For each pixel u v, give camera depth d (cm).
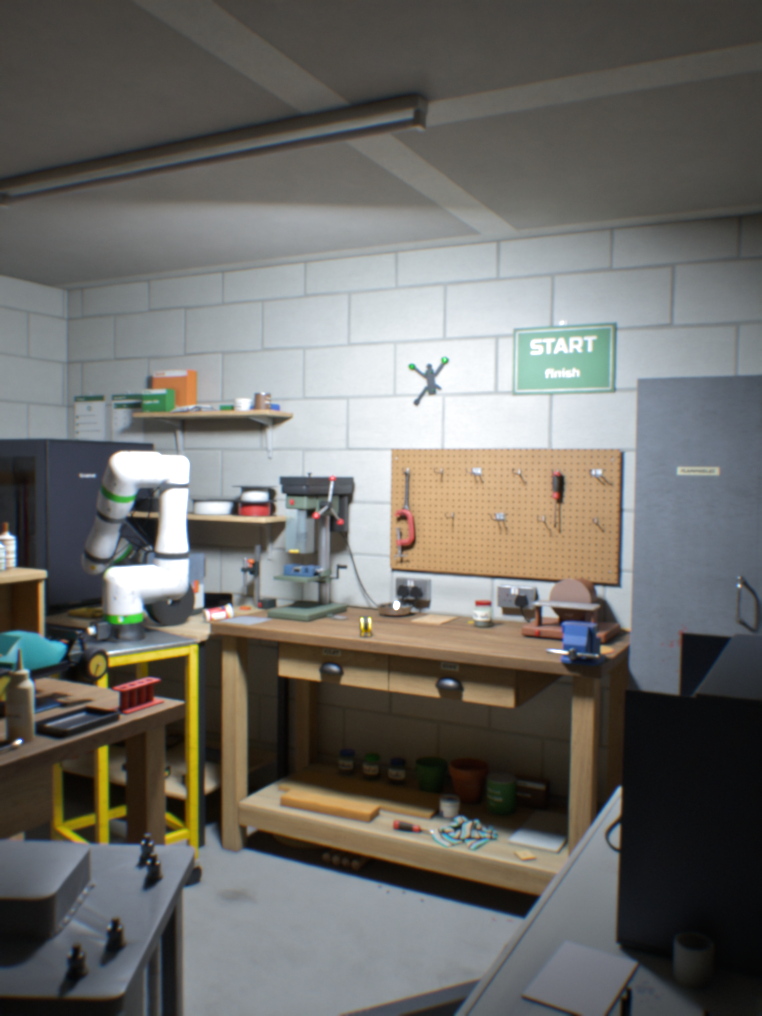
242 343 405.4
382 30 181.1
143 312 432.1
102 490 306.4
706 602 278.8
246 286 403.4
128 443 414.0
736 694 111.5
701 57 189.8
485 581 355.4
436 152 251.6
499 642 305.6
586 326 332.7
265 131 231.8
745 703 109.6
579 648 266.1
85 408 451.0
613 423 330.0
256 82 206.4
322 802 331.6
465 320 355.4
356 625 335.6
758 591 271.3
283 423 396.8
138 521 422.2
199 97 215.3
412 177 273.3
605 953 115.7
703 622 279.4
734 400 272.9
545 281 339.9
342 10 173.1
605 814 164.7
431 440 364.0
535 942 119.0
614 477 328.2
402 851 308.7
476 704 359.0
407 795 345.5
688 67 194.8
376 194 291.1
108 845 148.5
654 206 298.8
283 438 397.1
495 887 314.9
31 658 207.1
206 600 400.5
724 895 111.3
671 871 114.3
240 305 405.3
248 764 384.6
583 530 334.2
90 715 207.1
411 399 367.6
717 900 111.7
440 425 362.0
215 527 416.1
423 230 334.4
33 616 243.4
